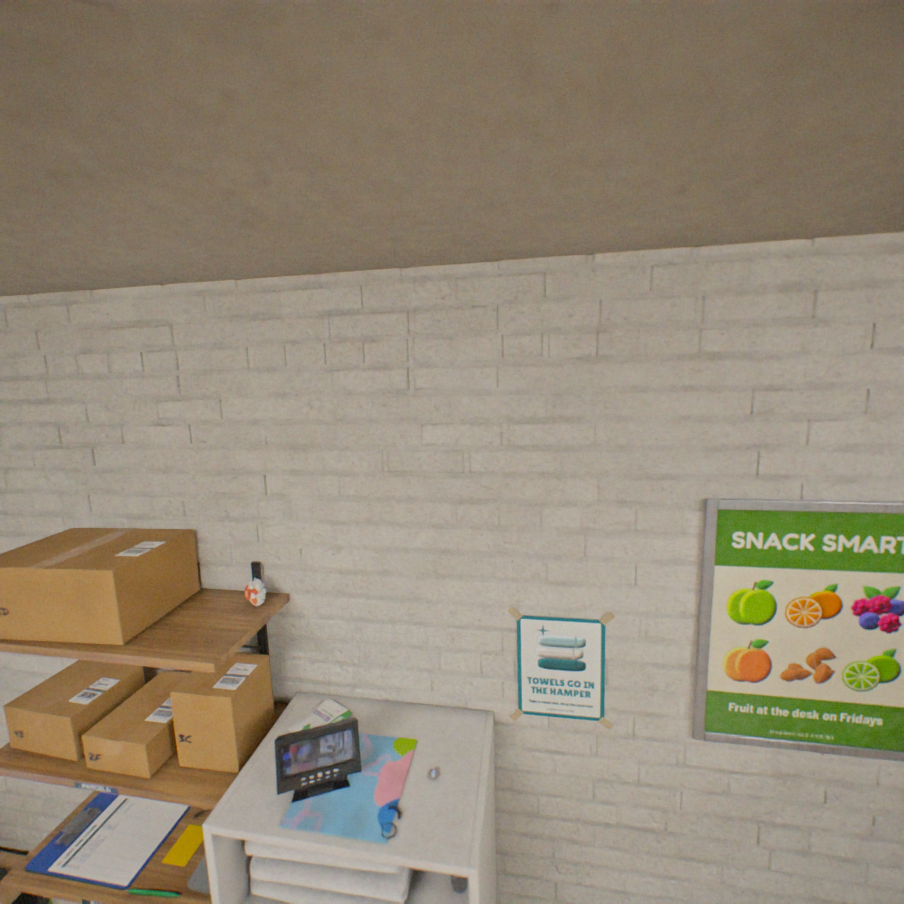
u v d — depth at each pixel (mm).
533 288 993
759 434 960
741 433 966
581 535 1063
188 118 423
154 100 394
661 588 1049
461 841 841
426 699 1197
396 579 1161
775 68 375
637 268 955
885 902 1066
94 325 1203
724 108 431
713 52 354
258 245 831
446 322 1037
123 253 858
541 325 1006
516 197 637
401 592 1163
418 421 1089
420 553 1140
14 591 1006
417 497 1119
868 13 319
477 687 1163
